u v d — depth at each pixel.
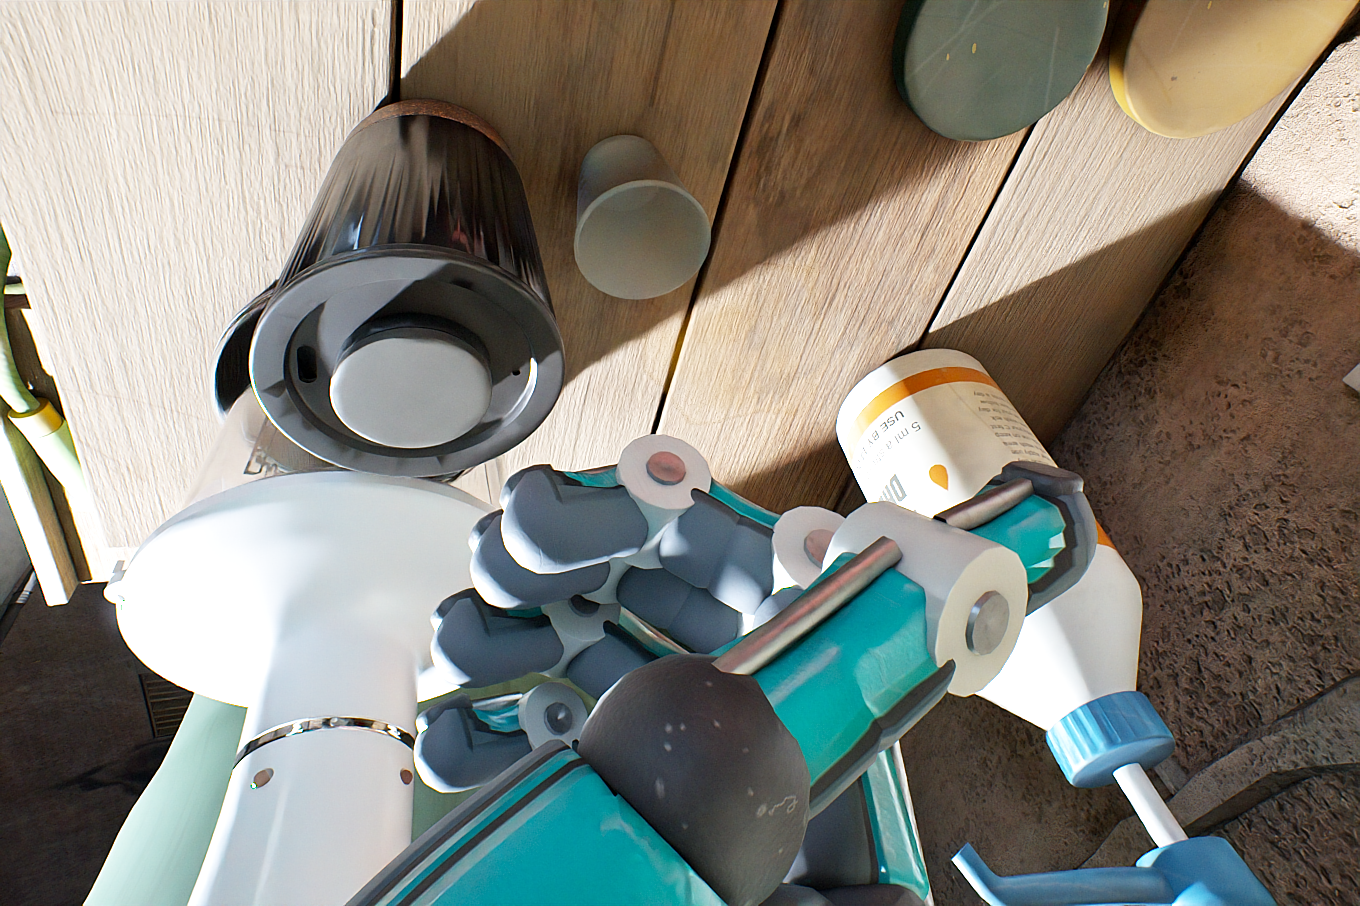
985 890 0.264
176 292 0.329
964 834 0.597
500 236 0.233
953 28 0.319
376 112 0.291
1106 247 0.431
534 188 0.336
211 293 0.333
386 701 0.250
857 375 0.450
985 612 0.056
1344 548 0.367
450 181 0.244
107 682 1.862
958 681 0.056
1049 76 0.342
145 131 0.288
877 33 0.327
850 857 0.053
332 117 0.300
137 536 0.408
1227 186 0.429
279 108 0.293
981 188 0.387
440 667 0.081
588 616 0.088
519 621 0.084
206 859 0.220
